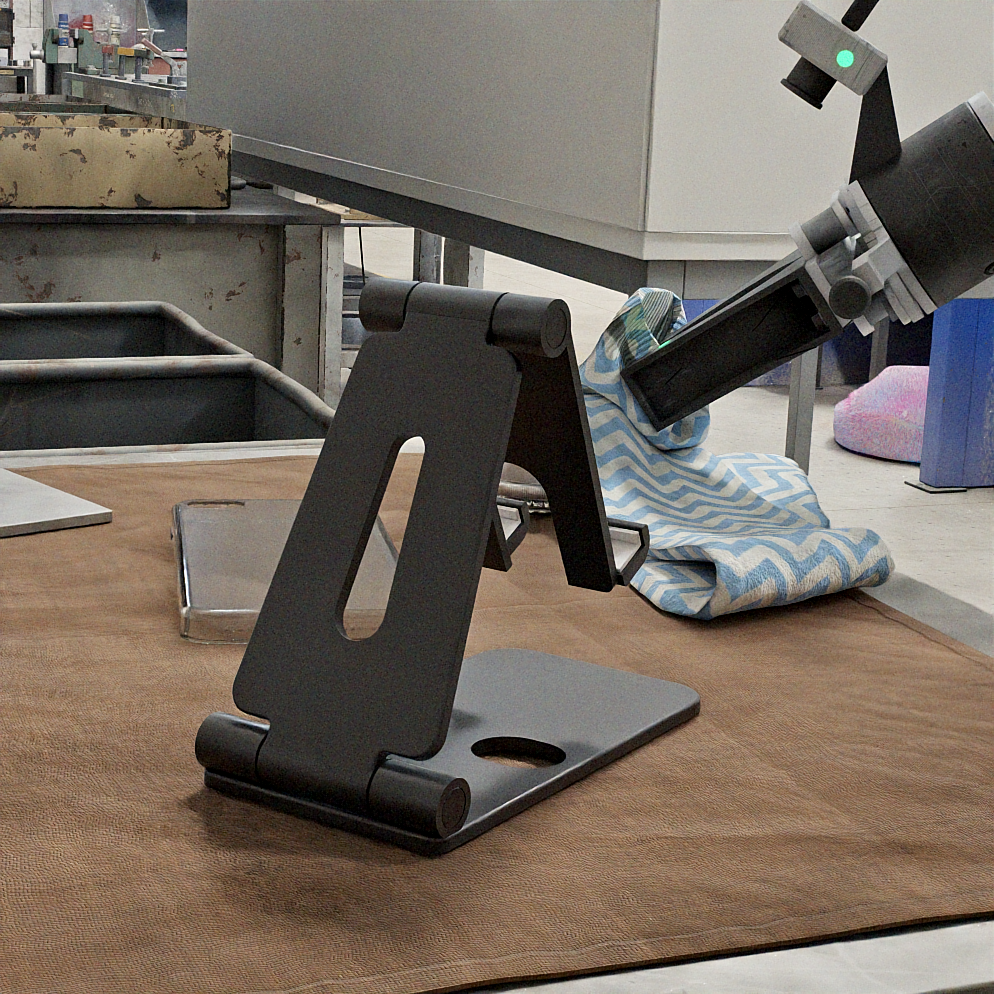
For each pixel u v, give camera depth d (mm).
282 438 1454
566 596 615
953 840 436
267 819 434
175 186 1894
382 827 422
